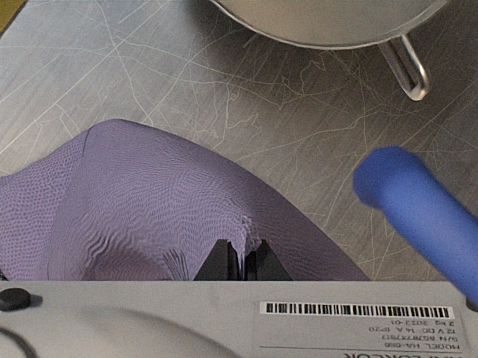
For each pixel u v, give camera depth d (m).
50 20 0.601
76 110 0.589
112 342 0.093
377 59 0.597
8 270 0.547
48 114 0.589
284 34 0.536
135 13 0.602
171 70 0.595
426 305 0.212
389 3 0.550
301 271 0.312
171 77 0.594
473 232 0.111
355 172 0.134
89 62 0.596
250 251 0.268
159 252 0.361
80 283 0.223
